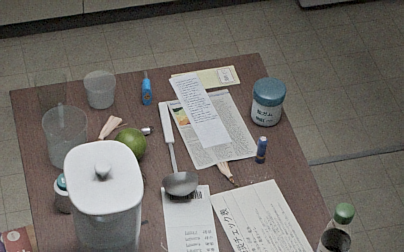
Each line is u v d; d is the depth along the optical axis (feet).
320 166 9.045
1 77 9.839
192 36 10.248
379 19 10.426
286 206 5.780
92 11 10.071
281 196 5.831
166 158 6.039
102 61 9.994
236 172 5.963
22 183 8.912
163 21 10.408
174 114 6.273
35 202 5.808
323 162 9.069
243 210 5.758
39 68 9.926
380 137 9.287
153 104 6.351
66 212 5.735
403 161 9.085
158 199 5.822
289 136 6.161
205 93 6.408
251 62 6.616
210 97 6.387
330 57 10.031
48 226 5.689
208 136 6.157
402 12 10.502
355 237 8.500
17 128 6.210
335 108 9.544
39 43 10.178
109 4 10.044
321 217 5.731
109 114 6.291
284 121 6.248
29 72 9.887
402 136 9.295
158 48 10.124
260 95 5.995
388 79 9.814
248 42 10.185
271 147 6.099
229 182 5.910
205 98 6.377
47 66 9.945
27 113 6.298
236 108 6.323
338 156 9.118
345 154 9.134
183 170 5.974
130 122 6.244
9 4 9.740
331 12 10.503
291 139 6.144
